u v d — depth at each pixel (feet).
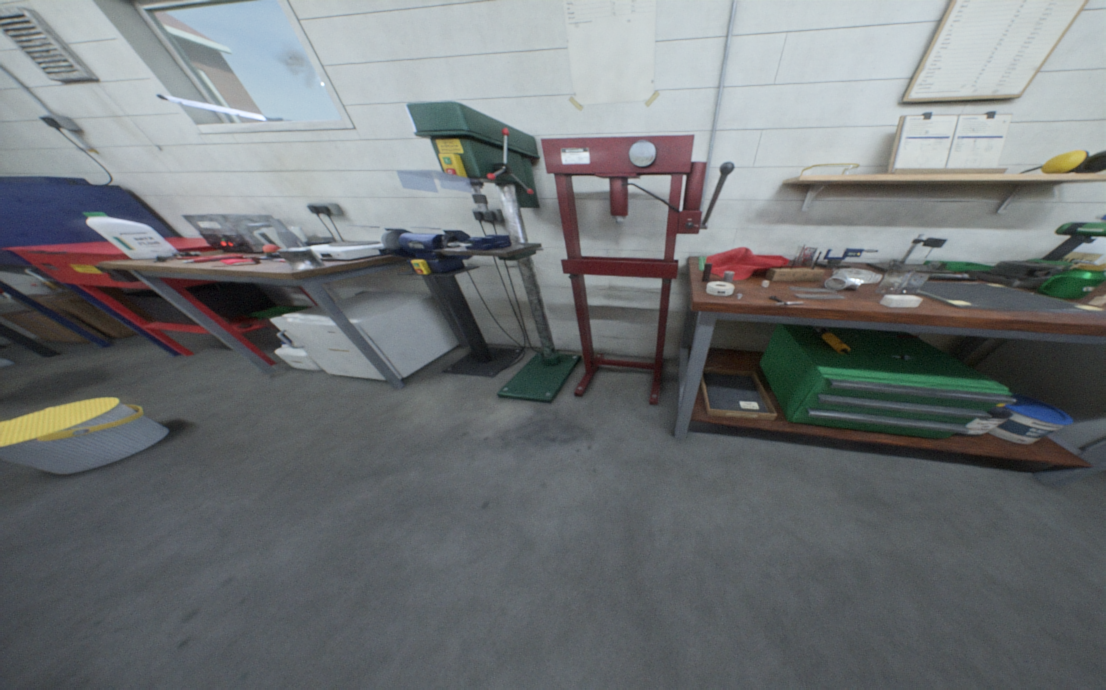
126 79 3.718
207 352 5.675
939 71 2.513
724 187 3.447
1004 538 2.612
